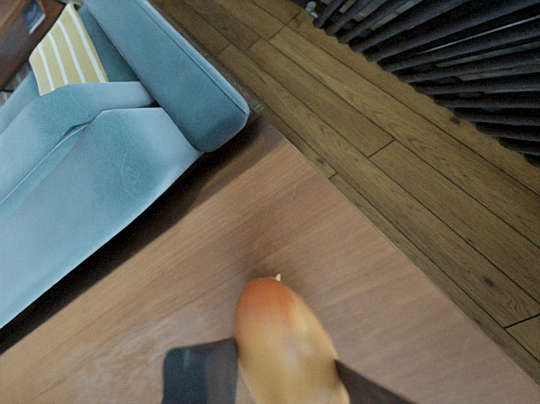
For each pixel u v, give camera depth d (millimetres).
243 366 147
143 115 332
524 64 301
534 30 263
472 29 383
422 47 496
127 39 498
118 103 351
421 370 150
